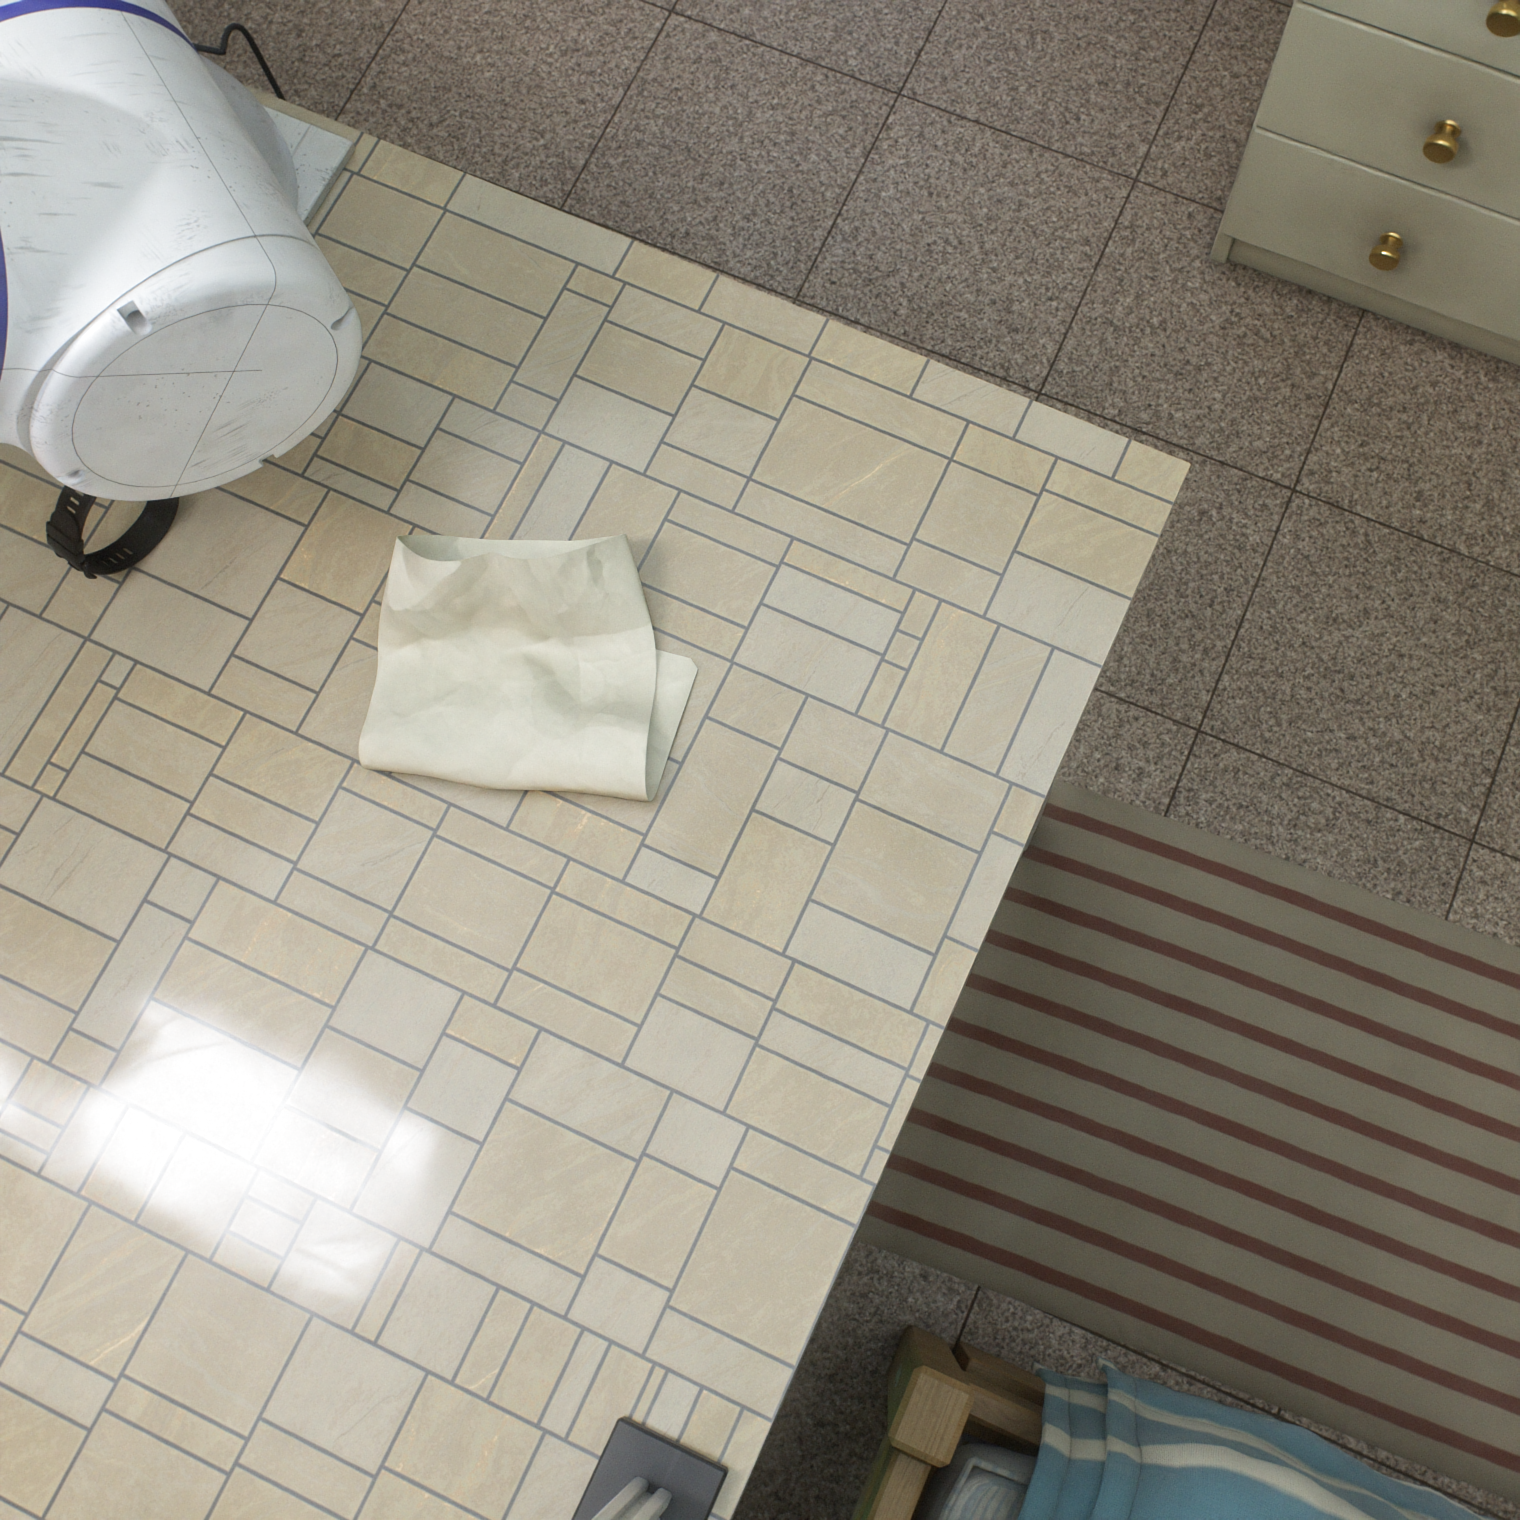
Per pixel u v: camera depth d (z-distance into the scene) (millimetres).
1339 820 1855
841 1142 900
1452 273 1866
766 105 2129
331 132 1076
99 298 725
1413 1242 1722
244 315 762
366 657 982
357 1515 849
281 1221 890
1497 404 2001
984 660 978
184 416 798
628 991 924
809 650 981
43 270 711
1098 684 1903
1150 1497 1148
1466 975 1801
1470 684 1900
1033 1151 1751
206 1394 866
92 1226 890
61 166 721
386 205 1069
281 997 925
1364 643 1915
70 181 722
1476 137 1665
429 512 1008
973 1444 1318
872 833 949
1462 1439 1668
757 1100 907
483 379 1033
